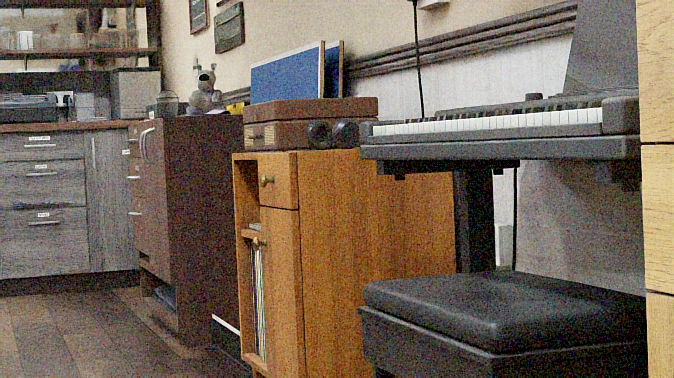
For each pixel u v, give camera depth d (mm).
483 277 1958
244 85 4690
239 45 4739
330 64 3393
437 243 2606
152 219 4491
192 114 4199
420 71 2846
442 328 1651
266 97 3902
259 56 4421
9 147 5850
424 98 2830
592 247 2091
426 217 2596
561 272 2208
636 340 1563
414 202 2586
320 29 3636
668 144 1115
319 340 2521
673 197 1087
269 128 2794
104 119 6028
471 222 2190
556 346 1537
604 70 1915
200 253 4173
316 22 3674
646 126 1125
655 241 1120
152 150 4395
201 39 5508
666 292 1108
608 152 1342
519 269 2380
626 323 1553
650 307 1135
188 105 4847
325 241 2520
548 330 1516
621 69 1863
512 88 2367
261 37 4375
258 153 2761
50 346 4322
